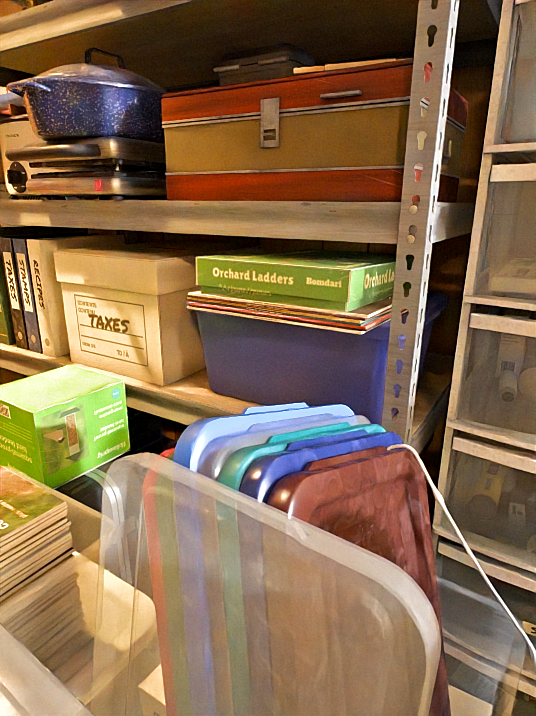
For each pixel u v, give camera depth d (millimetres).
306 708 346
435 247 1241
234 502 381
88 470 903
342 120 695
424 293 677
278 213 743
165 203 852
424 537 539
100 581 688
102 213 947
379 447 518
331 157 718
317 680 375
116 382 923
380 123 669
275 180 774
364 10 869
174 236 1689
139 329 1021
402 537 521
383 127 668
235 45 1070
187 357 1080
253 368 910
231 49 1098
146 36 1015
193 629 394
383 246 1311
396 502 518
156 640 1074
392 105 652
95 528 855
